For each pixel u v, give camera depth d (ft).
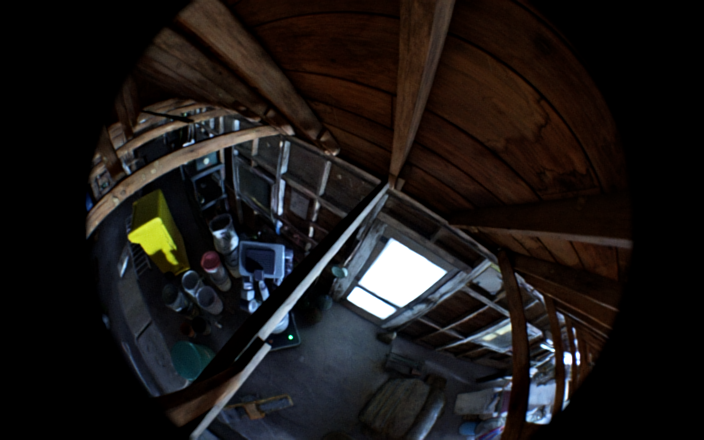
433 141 1.884
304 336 6.965
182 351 2.471
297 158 5.634
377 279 6.651
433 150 2.102
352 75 1.387
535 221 1.210
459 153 1.744
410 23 0.338
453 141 1.604
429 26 0.314
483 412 3.001
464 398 4.967
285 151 5.426
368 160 4.519
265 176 6.429
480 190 2.183
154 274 4.375
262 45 1.096
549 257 1.874
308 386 5.053
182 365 2.036
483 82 0.681
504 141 1.031
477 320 5.875
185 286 4.367
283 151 5.362
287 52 1.222
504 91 0.615
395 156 2.029
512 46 0.277
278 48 1.154
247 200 8.052
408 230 4.898
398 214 5.116
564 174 0.646
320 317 7.274
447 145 1.763
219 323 5.384
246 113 4.448
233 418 1.679
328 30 0.800
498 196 1.927
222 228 5.505
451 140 1.612
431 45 0.441
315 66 1.414
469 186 2.337
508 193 1.657
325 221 6.564
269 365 5.147
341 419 4.056
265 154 6.208
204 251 7.517
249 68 1.211
